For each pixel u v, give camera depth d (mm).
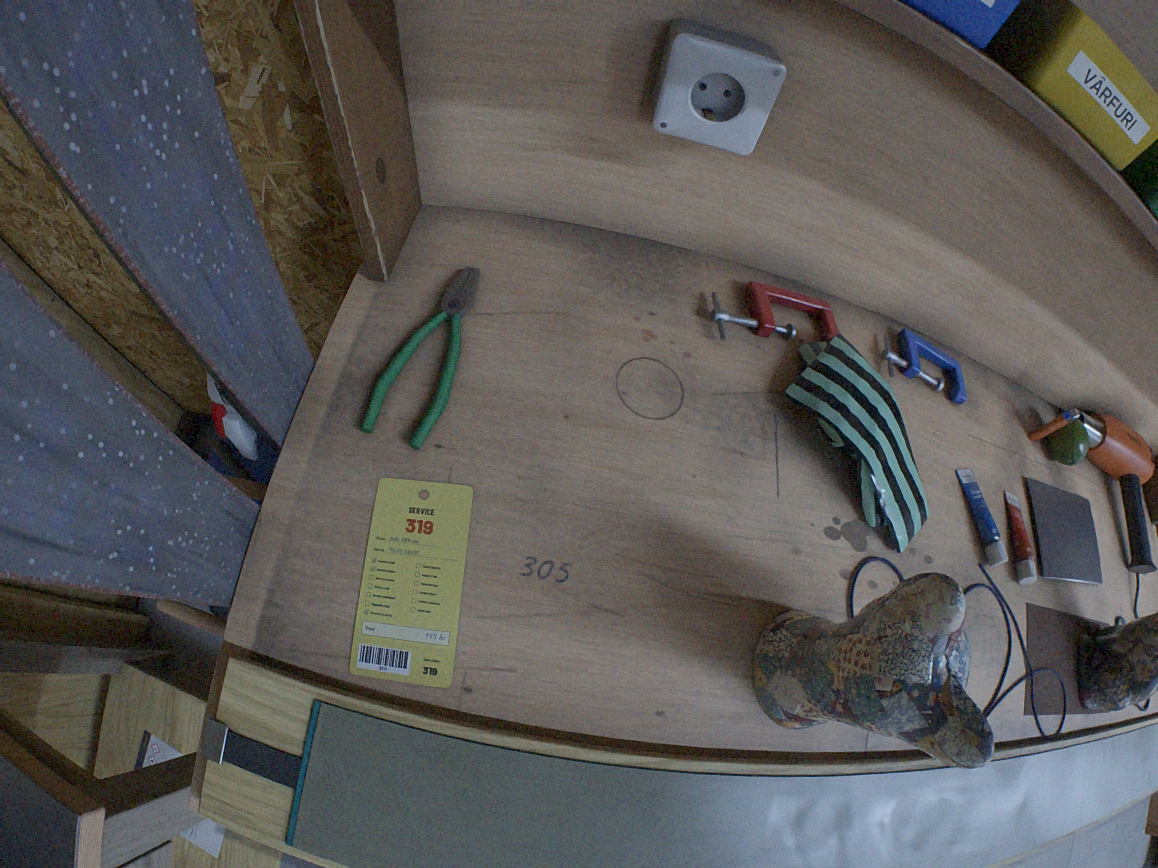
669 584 302
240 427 337
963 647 154
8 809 228
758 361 363
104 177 111
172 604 360
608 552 310
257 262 237
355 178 284
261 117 367
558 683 282
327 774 244
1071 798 180
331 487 328
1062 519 296
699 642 288
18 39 53
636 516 318
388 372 348
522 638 292
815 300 372
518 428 342
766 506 319
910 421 345
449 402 350
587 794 240
